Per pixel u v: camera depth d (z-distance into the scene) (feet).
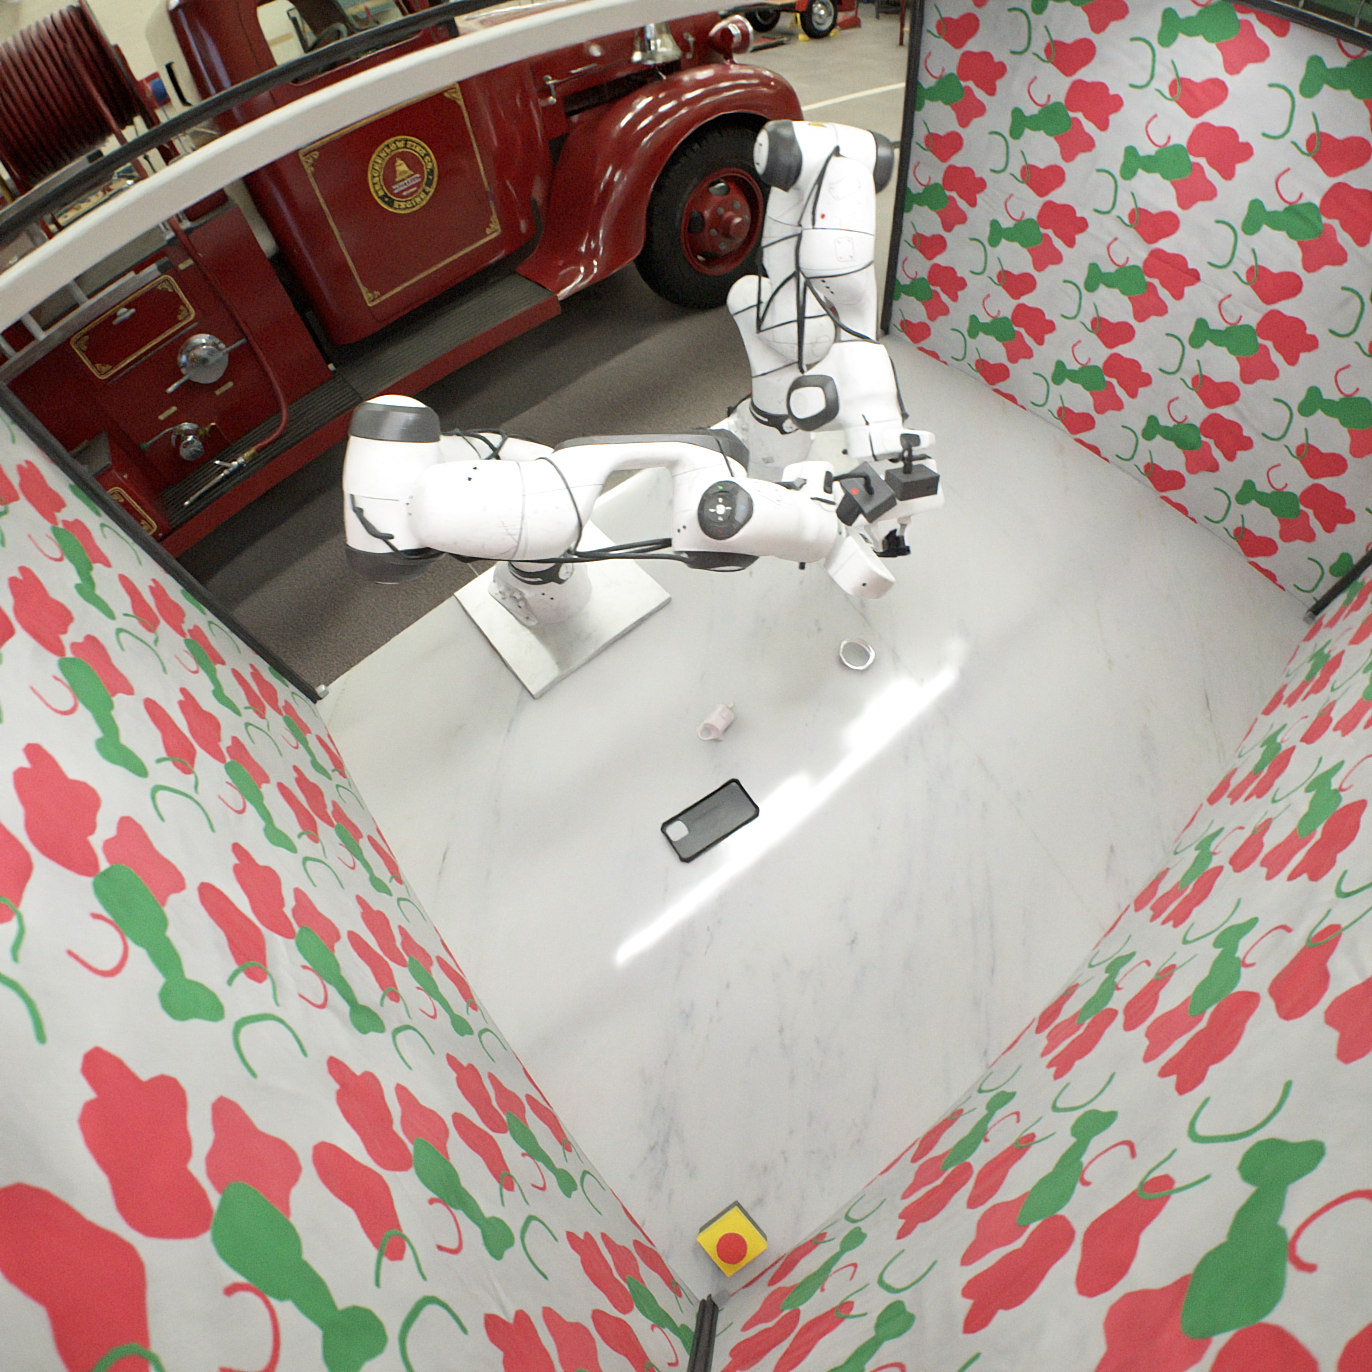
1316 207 2.153
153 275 5.455
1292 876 1.616
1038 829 3.195
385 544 2.247
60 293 5.762
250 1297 0.791
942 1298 1.313
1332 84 1.702
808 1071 2.809
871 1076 2.757
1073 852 3.107
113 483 6.151
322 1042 1.626
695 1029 2.970
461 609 4.378
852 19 23.300
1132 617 3.712
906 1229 1.844
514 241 8.343
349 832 3.136
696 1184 2.620
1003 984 2.861
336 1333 0.873
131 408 6.517
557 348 10.510
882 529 4.266
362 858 3.054
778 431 4.326
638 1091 2.857
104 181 7.189
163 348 6.335
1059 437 4.531
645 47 6.978
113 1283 0.605
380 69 0.764
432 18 1.907
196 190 0.694
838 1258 2.004
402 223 6.984
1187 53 2.133
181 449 6.987
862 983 2.971
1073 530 4.088
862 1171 2.555
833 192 2.499
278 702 3.415
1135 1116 1.383
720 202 8.800
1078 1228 1.166
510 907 3.367
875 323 3.048
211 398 7.162
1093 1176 1.306
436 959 3.006
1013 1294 1.123
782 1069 2.830
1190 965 1.818
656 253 8.945
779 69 19.520
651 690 3.890
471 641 4.235
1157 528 4.018
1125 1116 1.424
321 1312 0.888
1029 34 2.679
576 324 10.836
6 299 0.613
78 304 5.333
